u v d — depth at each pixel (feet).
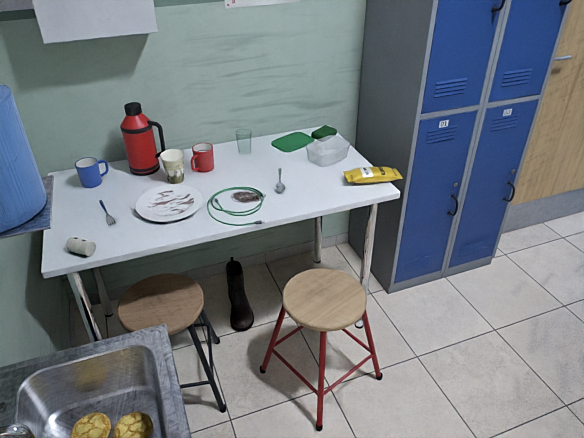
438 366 6.572
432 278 7.912
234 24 6.035
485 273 8.102
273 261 8.400
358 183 5.861
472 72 5.885
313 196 5.631
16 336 4.398
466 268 8.103
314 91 6.941
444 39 5.489
